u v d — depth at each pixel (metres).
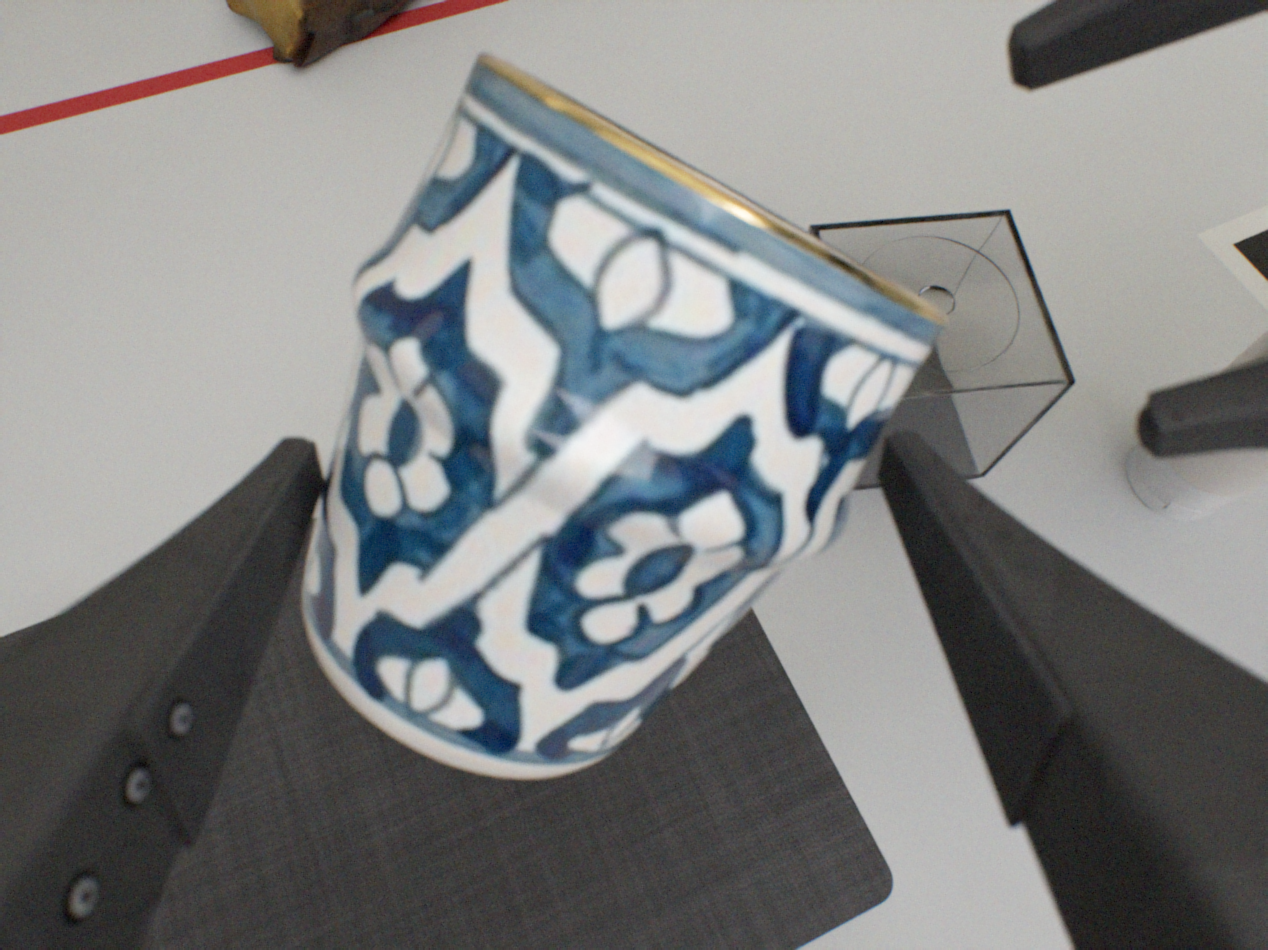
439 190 0.101
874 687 0.327
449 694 0.112
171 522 0.346
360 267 0.111
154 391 0.371
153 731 0.080
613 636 0.107
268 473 0.115
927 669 0.331
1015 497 0.362
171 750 0.083
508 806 0.304
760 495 0.099
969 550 0.101
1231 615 0.343
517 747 0.117
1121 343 0.396
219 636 0.093
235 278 0.397
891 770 0.315
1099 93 0.463
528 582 0.102
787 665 0.330
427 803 0.304
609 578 0.101
